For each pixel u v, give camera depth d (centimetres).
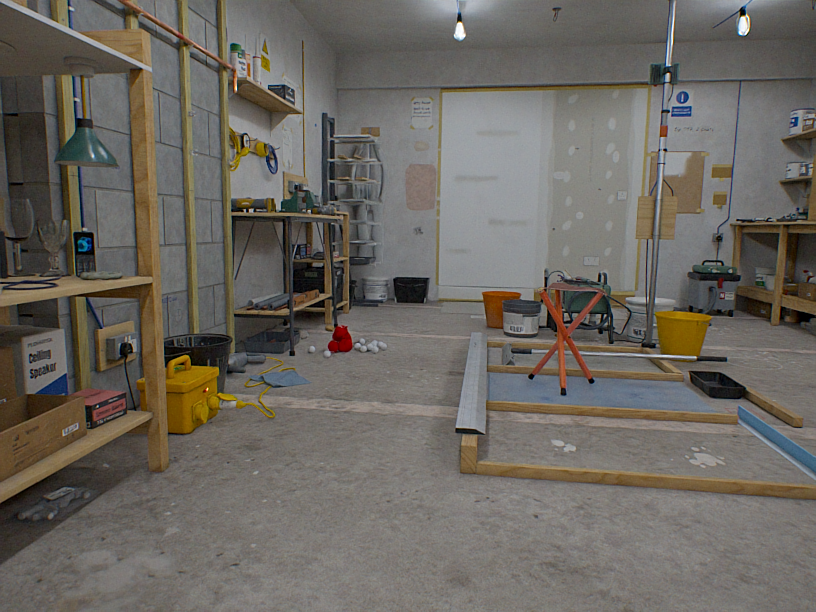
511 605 118.2
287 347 354.2
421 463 188.9
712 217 559.3
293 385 278.9
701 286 519.1
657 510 159.2
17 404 152.9
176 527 147.0
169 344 256.9
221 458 190.8
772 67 527.7
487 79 566.1
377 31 517.0
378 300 584.0
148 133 166.6
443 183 593.0
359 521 151.2
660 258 571.4
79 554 134.4
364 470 182.9
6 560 131.7
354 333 417.5
